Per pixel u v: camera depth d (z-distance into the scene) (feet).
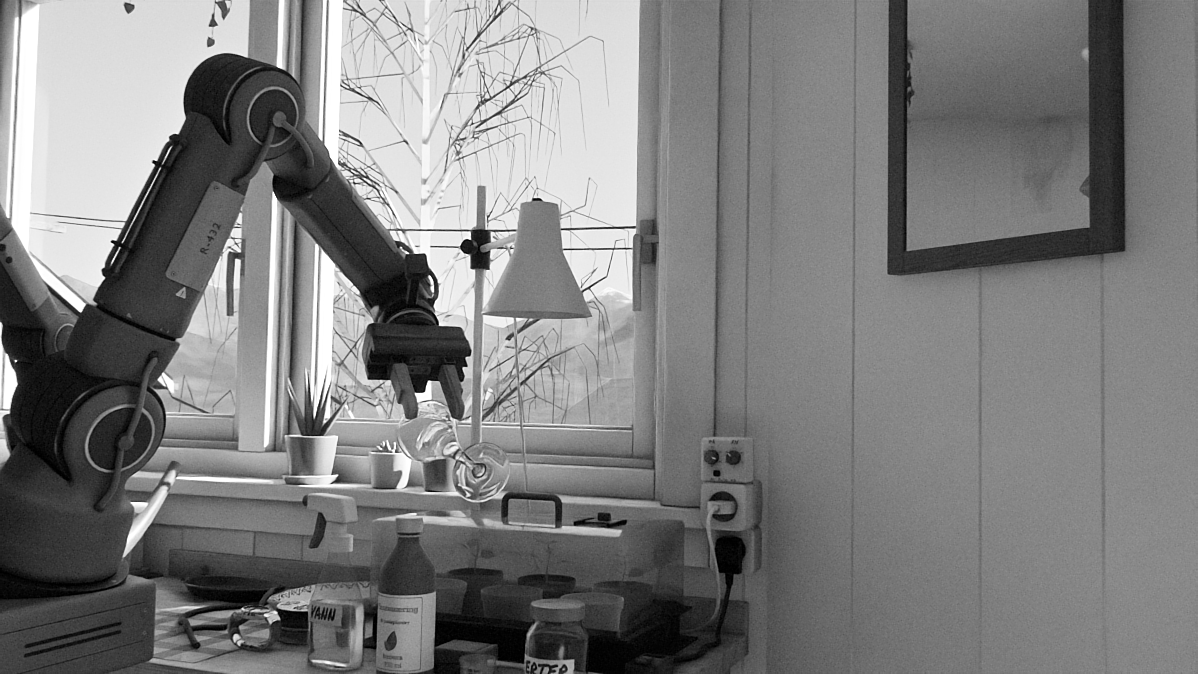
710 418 5.207
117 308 3.410
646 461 5.730
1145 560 3.563
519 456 6.016
